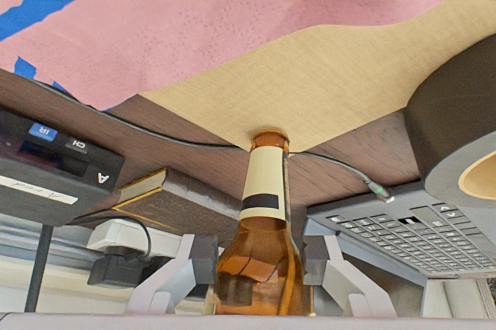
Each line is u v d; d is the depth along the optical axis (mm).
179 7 119
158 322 92
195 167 257
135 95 185
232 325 90
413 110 160
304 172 252
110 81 159
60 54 150
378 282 382
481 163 181
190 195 262
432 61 144
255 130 200
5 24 137
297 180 265
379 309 102
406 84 157
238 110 184
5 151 189
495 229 296
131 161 256
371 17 98
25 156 195
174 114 198
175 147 232
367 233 328
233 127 199
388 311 101
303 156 231
